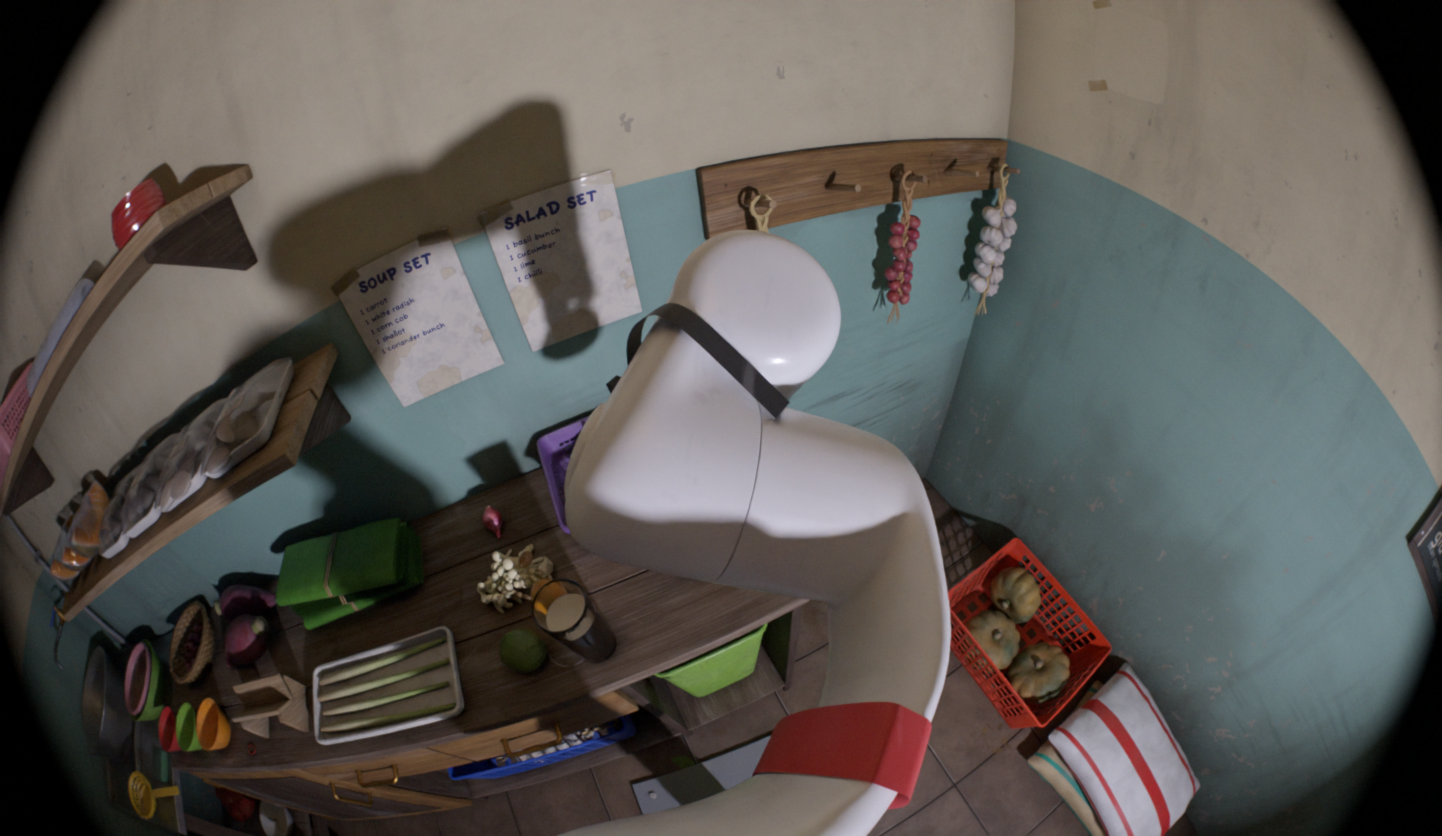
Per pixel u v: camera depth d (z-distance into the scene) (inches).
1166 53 13.34
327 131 13.71
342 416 22.15
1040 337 38.10
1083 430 36.30
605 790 39.85
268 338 17.73
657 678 40.48
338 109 13.36
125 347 10.63
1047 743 33.99
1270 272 13.56
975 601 51.03
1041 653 40.06
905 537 6.02
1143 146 19.79
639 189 23.86
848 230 31.75
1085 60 20.06
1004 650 42.07
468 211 20.32
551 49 16.77
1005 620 44.61
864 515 6.03
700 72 20.58
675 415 5.84
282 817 23.91
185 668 17.44
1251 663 17.28
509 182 20.42
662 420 5.76
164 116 6.30
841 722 4.42
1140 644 32.19
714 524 5.70
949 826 32.26
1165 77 14.69
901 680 4.76
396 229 18.87
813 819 3.17
